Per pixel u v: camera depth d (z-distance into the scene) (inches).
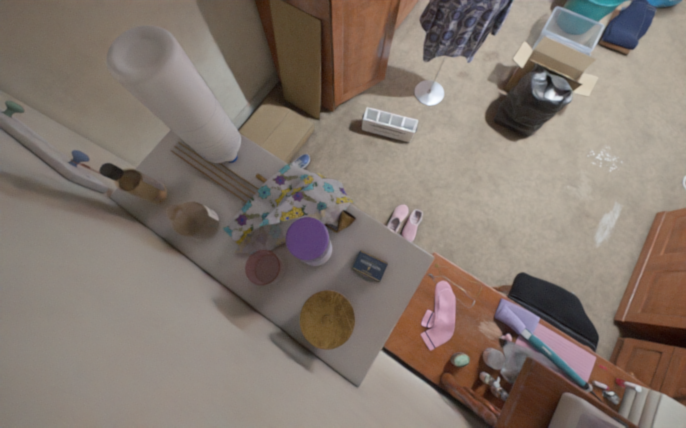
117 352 7.48
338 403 13.80
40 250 9.53
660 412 34.96
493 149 82.56
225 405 8.30
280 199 21.00
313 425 10.43
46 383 5.51
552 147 82.20
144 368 7.57
